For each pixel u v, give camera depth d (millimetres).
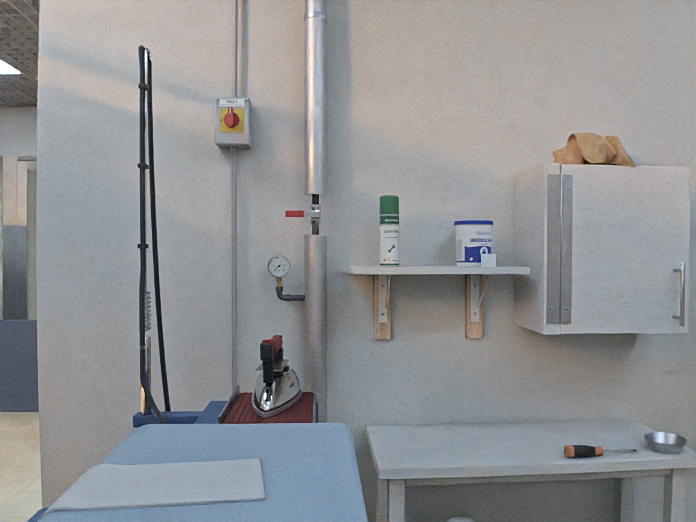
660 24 1804
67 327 1724
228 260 1746
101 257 1728
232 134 1664
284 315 1755
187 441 1029
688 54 1809
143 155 1438
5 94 5335
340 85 1757
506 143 1783
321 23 1660
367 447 1770
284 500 779
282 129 1750
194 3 1734
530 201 1648
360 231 1764
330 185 1758
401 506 1424
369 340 1768
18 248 5761
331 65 1755
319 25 1658
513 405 1791
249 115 1669
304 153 1686
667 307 1565
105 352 1730
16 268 5760
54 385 1724
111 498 768
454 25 1772
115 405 1733
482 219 1781
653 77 1804
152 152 1486
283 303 1755
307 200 1755
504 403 1790
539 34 1785
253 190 1748
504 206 1784
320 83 1661
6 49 4211
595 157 1617
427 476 1396
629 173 1557
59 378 1724
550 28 1787
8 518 2634
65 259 1722
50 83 1716
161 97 1732
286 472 882
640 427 1694
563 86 1790
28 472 3223
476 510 1788
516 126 1784
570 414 1800
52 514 722
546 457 1454
